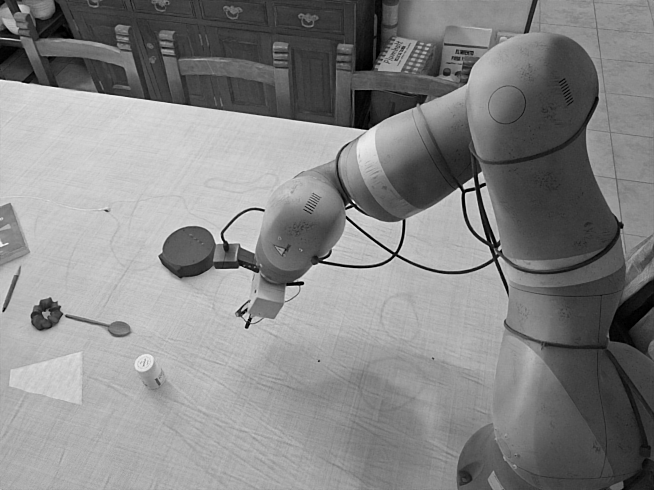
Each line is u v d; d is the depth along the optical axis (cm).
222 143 162.8
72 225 142.6
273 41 239.8
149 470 101.8
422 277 129.1
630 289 128.4
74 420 108.4
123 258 135.0
